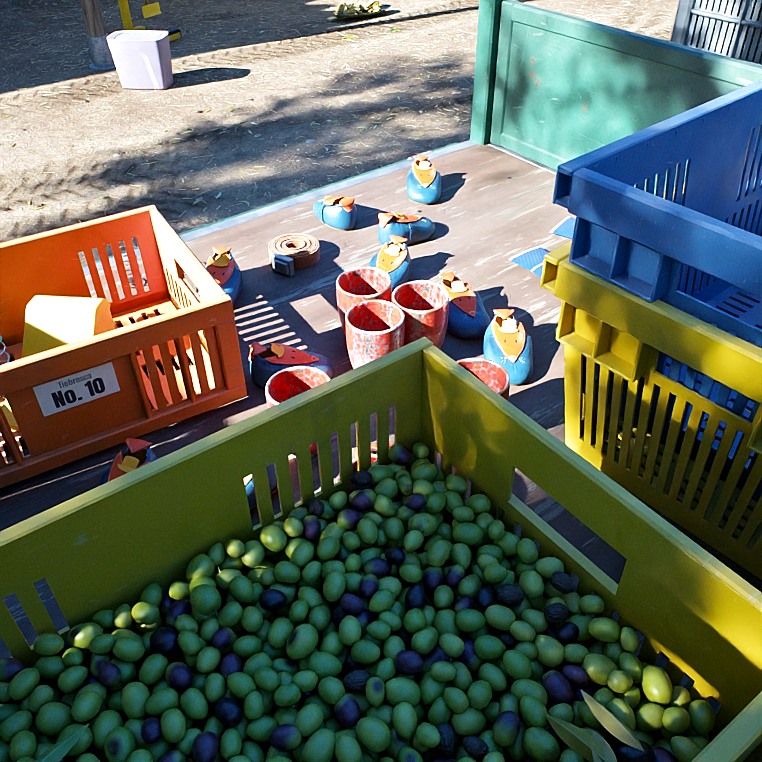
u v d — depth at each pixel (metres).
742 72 1.185
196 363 0.949
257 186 2.975
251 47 4.456
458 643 0.493
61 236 1.053
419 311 1.014
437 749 0.488
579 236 0.740
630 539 0.494
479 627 0.517
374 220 1.425
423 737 0.457
